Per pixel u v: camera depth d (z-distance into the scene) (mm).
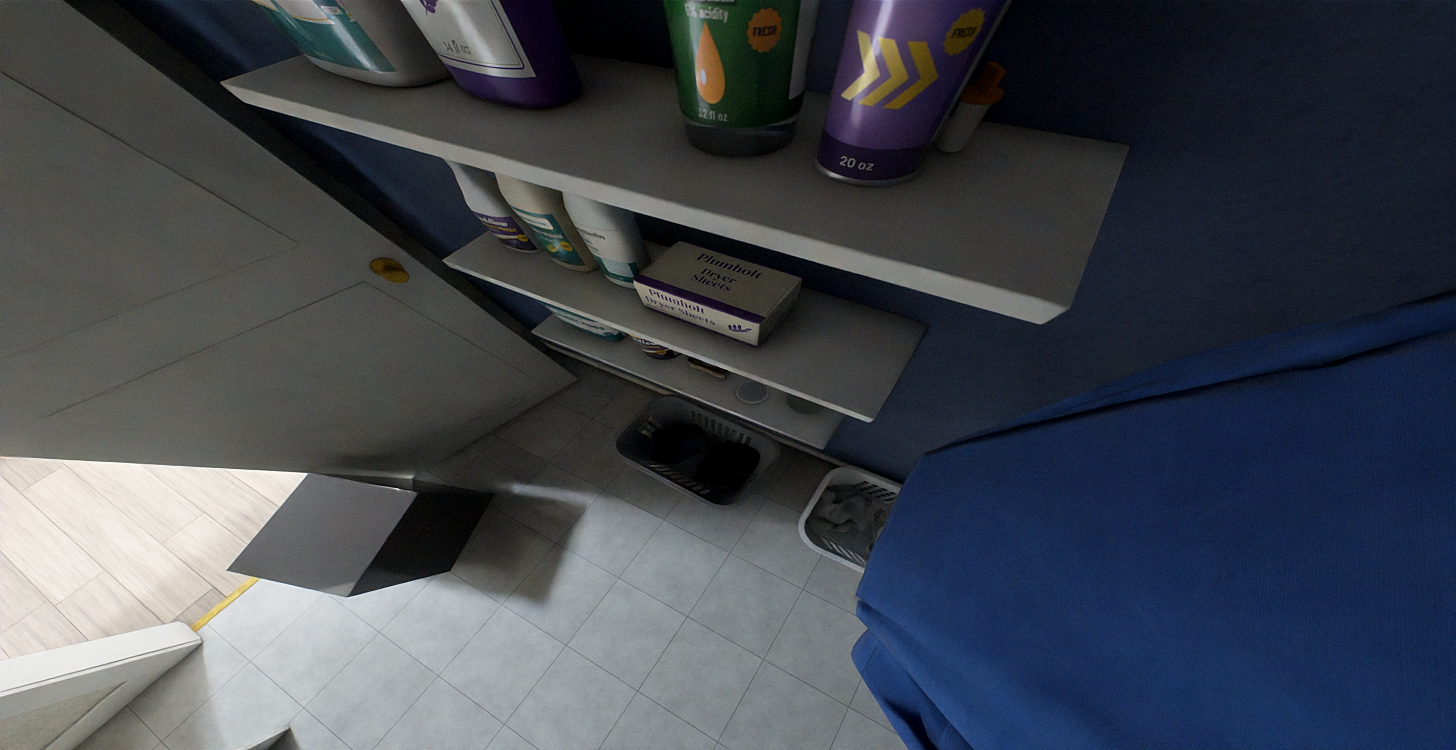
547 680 1165
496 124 257
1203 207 234
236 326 738
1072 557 273
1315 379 206
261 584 1328
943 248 181
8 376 599
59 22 416
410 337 998
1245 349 267
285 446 1021
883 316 462
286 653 1221
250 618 1275
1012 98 225
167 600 1311
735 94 187
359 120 268
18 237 504
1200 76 186
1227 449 225
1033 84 215
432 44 247
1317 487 178
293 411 952
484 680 1169
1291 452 196
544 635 1226
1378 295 238
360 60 272
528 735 1100
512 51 228
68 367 634
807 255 199
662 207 213
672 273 418
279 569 990
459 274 1241
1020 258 176
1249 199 222
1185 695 182
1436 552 138
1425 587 135
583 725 1108
